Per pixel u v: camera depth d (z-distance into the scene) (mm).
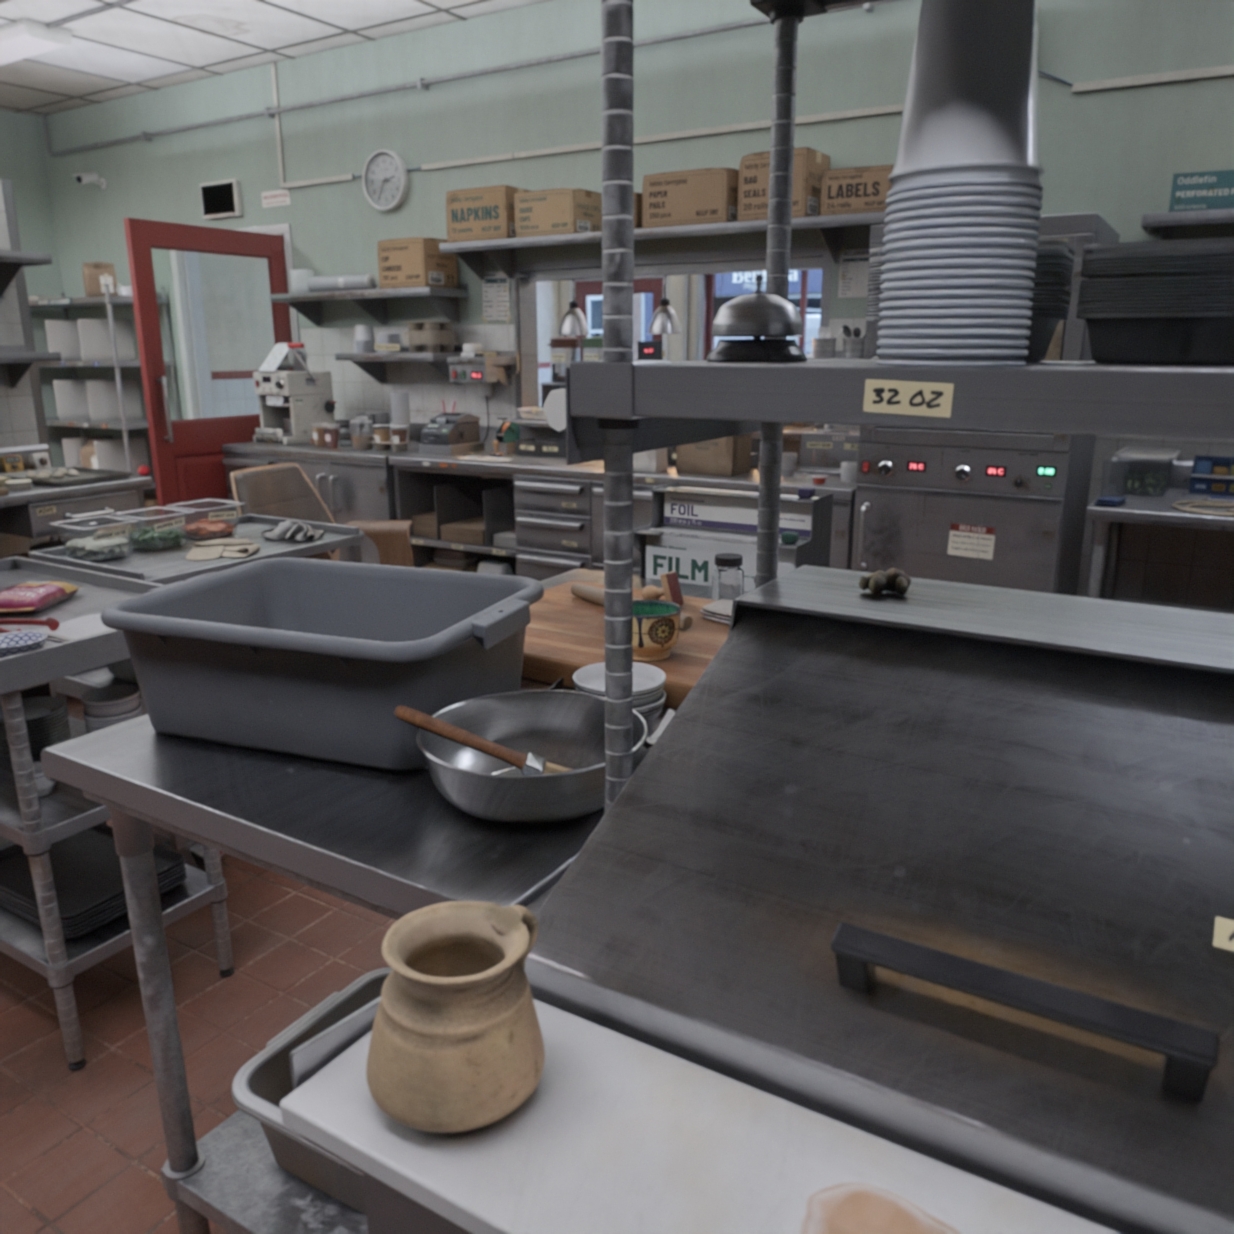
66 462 6738
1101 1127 557
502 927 636
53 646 1801
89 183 6565
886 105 3888
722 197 4052
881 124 3914
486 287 5076
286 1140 1383
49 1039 2067
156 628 1182
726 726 898
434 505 5056
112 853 2254
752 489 3809
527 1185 565
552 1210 548
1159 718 799
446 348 5146
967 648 918
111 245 6590
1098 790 752
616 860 794
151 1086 1936
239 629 1142
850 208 3802
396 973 612
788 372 714
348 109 5286
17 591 2165
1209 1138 540
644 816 827
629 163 771
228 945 2266
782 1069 637
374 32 4973
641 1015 690
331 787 1126
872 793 797
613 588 859
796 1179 568
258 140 5678
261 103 5602
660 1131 604
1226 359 799
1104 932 655
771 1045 639
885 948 625
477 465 4488
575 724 1198
